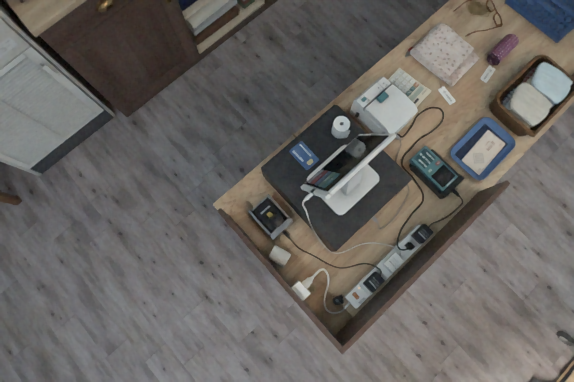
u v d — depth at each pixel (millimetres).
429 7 2376
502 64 1275
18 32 1381
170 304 1948
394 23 2347
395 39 2320
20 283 1970
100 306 1945
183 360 1884
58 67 1641
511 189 2095
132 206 2071
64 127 1952
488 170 1179
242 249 2015
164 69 2062
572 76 1244
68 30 1440
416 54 1268
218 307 1945
